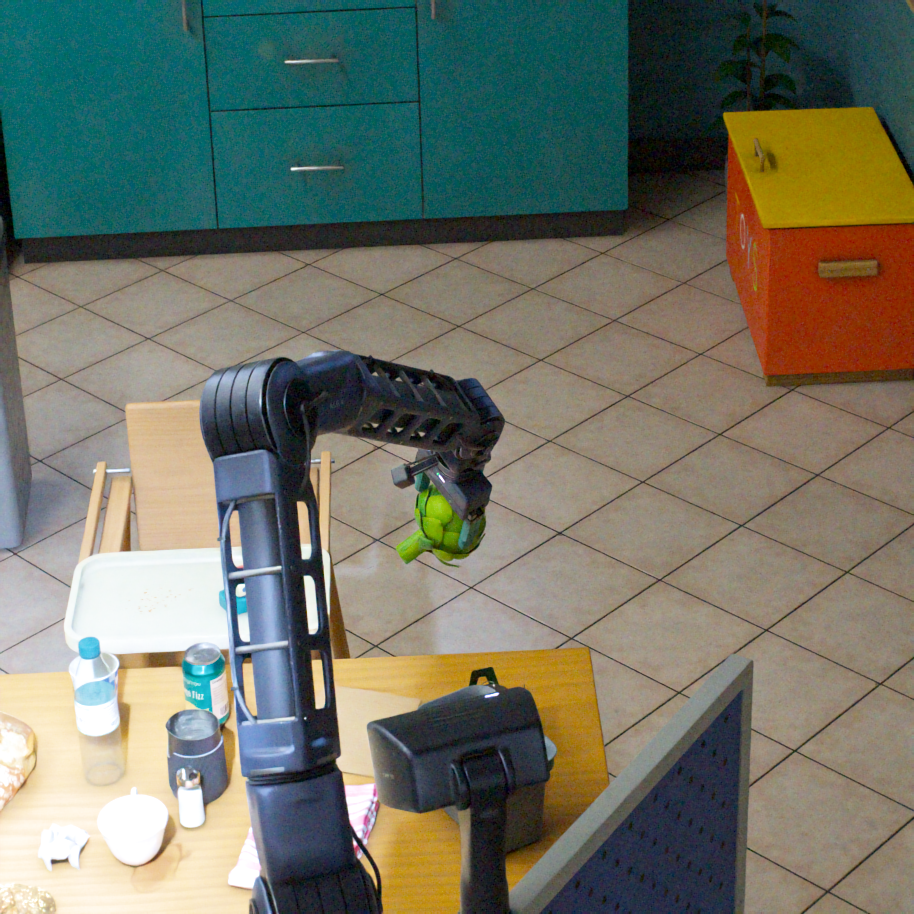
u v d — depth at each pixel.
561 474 5.752
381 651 5.115
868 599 5.235
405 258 6.854
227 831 3.354
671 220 7.038
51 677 3.698
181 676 3.691
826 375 6.102
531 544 5.477
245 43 6.570
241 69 6.602
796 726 4.834
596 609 5.233
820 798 4.626
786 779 4.683
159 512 4.256
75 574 3.898
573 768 3.460
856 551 5.409
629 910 2.321
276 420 2.654
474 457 3.149
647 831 2.315
